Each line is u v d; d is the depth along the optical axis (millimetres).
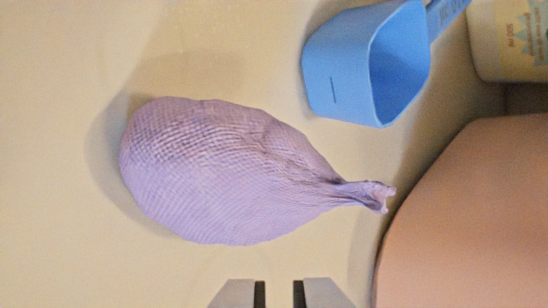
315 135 342
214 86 275
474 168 430
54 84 211
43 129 209
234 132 216
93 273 229
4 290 201
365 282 400
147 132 214
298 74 326
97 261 230
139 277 247
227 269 290
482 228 375
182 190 214
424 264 381
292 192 217
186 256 267
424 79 357
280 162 217
